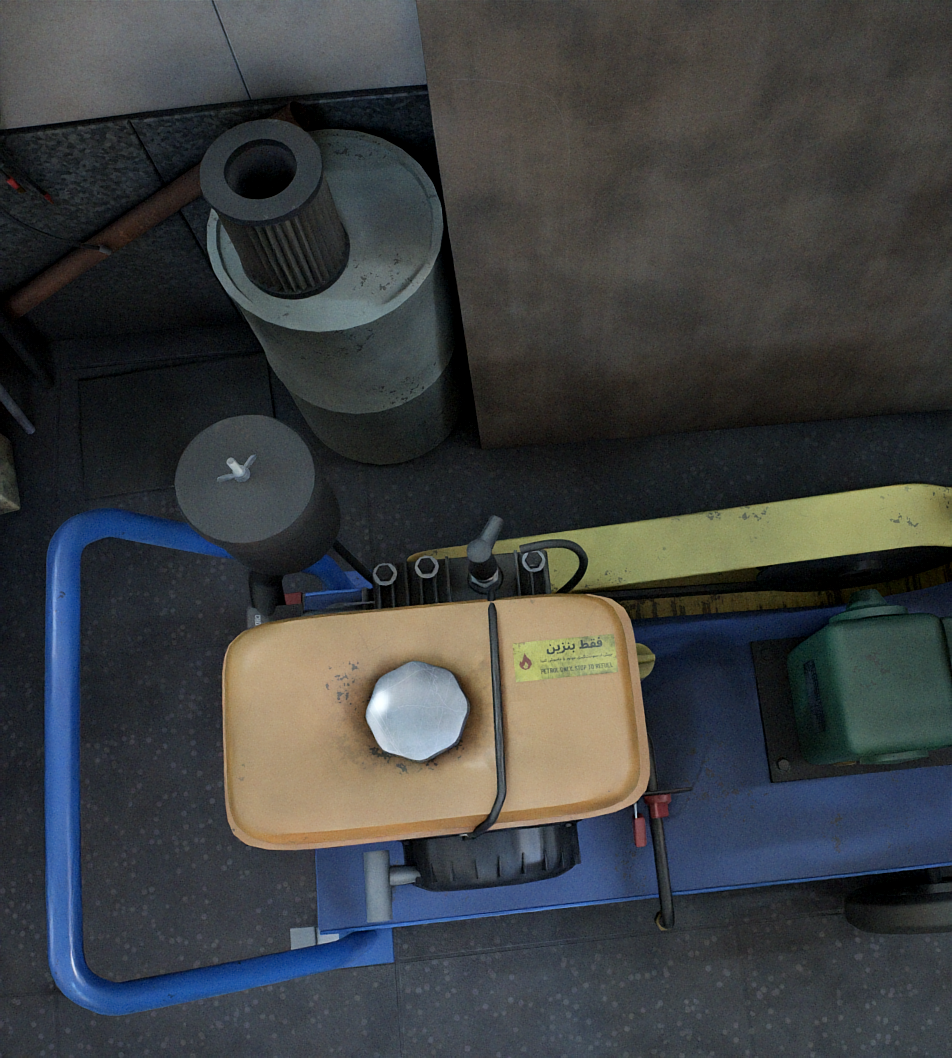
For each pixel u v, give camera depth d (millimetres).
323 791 648
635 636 1023
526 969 1125
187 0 786
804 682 942
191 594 1212
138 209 1017
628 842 975
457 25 675
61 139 916
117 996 702
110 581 1213
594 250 921
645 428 1256
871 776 997
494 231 883
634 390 1165
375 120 952
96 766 1162
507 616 678
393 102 930
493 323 1012
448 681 653
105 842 1143
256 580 795
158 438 1250
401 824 648
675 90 751
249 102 914
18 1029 1091
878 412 1284
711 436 1280
